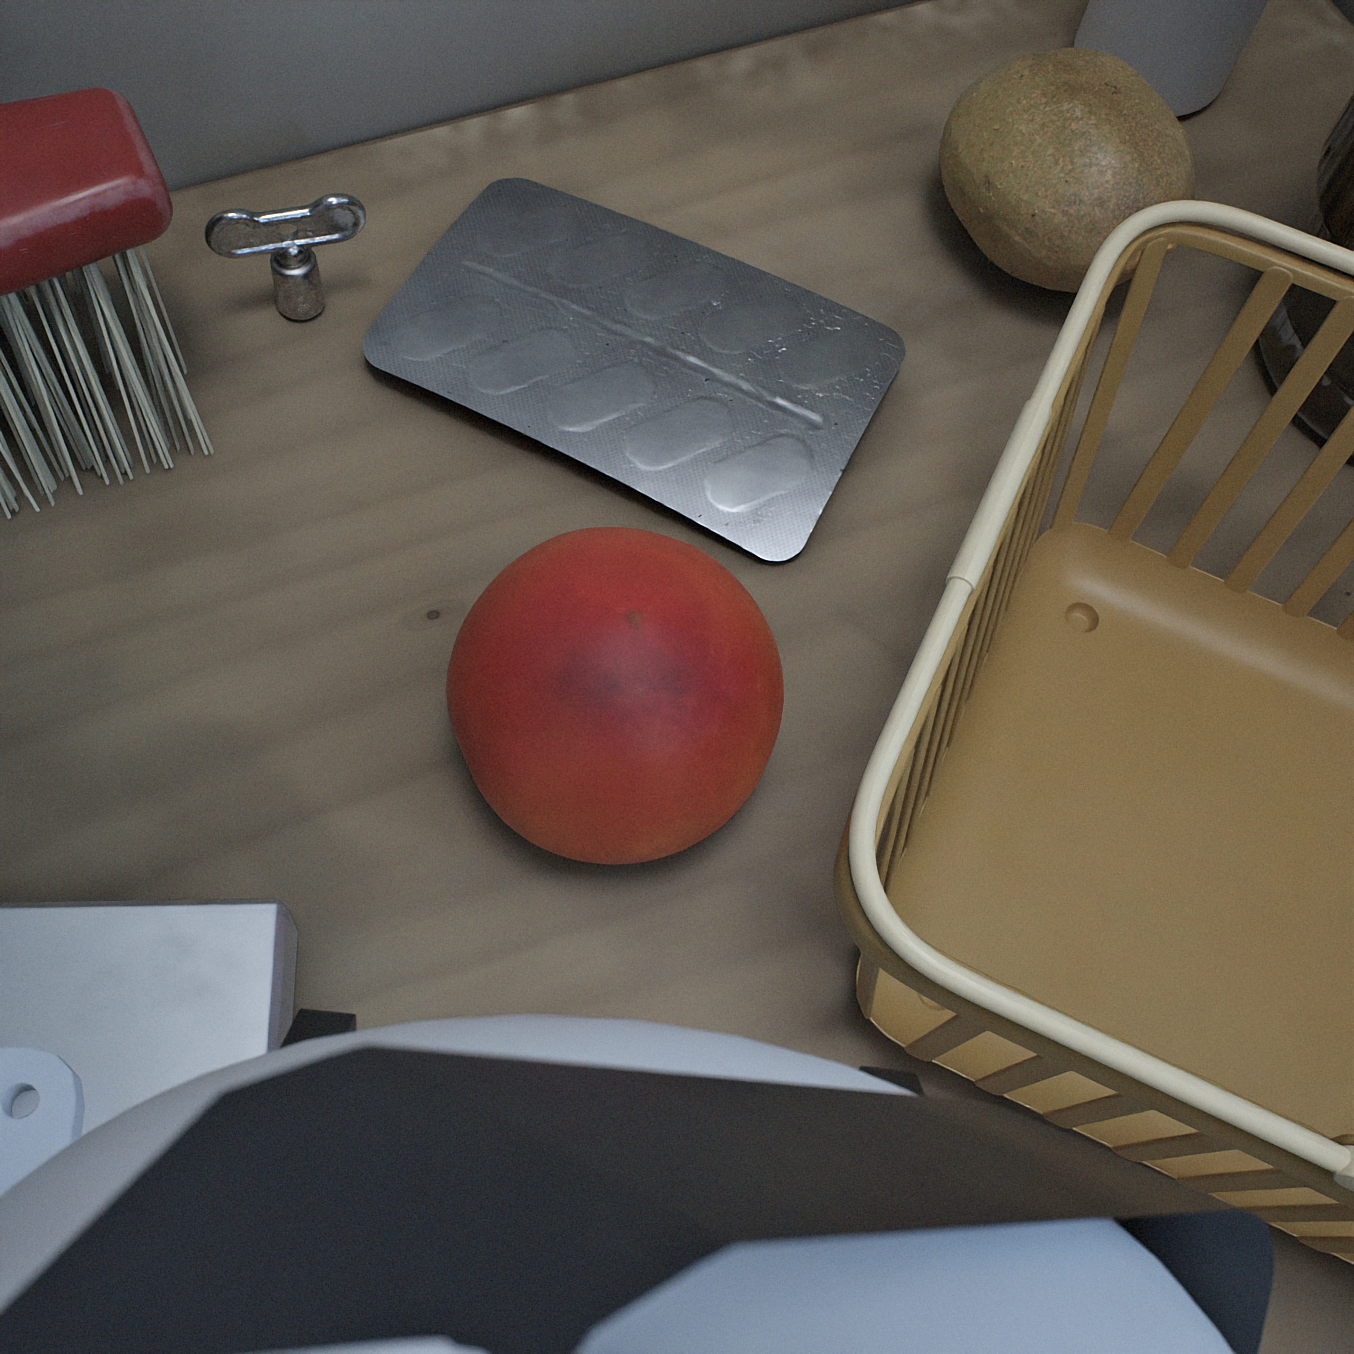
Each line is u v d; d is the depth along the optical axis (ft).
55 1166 0.242
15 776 0.874
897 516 1.007
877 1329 0.181
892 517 1.007
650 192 1.121
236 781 0.884
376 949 0.845
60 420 0.936
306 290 1.012
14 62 0.958
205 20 0.990
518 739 0.766
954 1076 0.840
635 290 1.041
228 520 0.963
